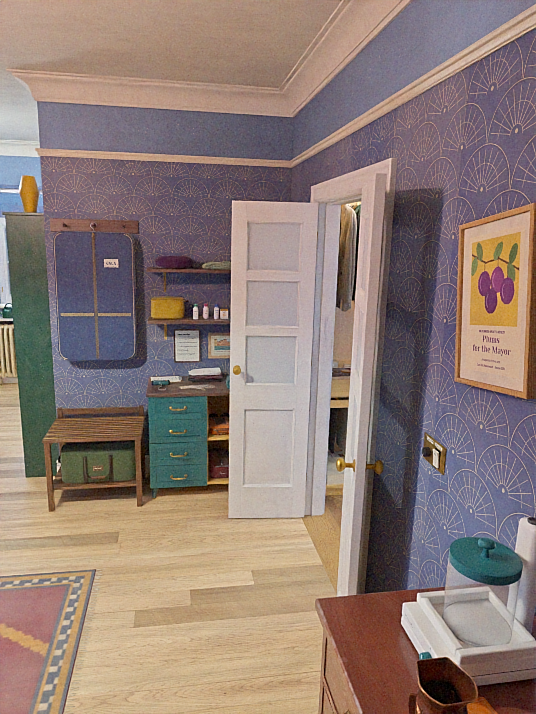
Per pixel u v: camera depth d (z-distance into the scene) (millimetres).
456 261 1638
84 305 3723
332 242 3227
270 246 3184
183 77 3423
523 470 1333
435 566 1793
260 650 2423
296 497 3540
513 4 1349
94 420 3858
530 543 1081
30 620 2564
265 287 3236
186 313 3981
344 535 2339
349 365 4007
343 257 3740
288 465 3499
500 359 1374
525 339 1259
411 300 1952
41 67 3283
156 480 3727
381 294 2170
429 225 1807
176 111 3666
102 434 3591
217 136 3746
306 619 2629
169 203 3790
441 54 1713
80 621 2567
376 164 2197
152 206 3775
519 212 1276
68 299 3697
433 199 1777
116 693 2174
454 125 1638
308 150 3300
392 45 2092
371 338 1793
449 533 1699
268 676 2279
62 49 2952
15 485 3941
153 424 3634
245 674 2287
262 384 3357
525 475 1325
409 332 1972
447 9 1672
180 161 3733
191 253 3891
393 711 990
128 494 3852
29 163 6116
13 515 3524
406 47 1968
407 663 1105
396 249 2078
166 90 3568
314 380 3415
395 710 993
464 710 851
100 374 3974
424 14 1824
